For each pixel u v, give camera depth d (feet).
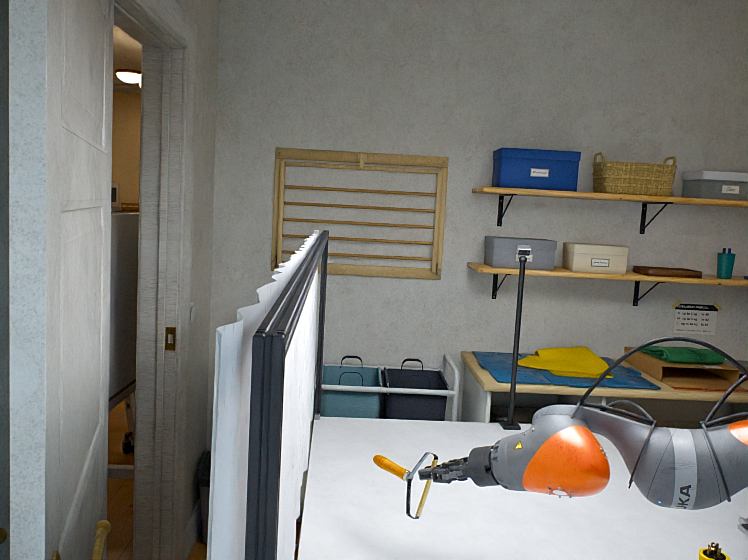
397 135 10.288
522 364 9.663
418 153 10.323
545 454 3.892
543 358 9.965
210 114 9.822
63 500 3.374
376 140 10.289
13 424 2.699
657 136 10.376
